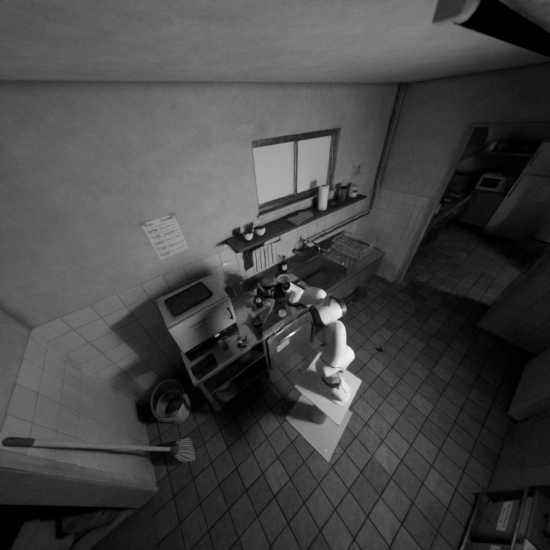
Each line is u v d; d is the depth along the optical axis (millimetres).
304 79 1276
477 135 2411
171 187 1227
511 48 905
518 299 2052
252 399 1978
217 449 1696
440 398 1879
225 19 421
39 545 1131
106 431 1307
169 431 1818
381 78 1535
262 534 1336
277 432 1760
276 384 2073
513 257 3433
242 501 1457
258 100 1290
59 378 1155
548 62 1411
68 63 608
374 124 2073
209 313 1383
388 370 2109
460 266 3342
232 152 1347
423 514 1358
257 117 1336
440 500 1400
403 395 1919
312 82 1437
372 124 2054
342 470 1548
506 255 3491
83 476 974
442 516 1346
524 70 1496
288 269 2223
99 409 1350
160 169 1150
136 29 431
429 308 2705
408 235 2648
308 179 1957
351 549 1268
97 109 902
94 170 989
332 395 1286
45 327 1175
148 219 1235
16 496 783
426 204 2342
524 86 1524
